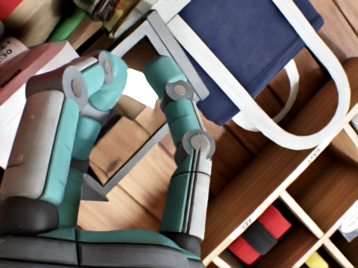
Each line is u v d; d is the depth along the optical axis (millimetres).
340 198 593
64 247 78
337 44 650
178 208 127
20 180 84
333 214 577
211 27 423
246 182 611
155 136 324
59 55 165
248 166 653
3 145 155
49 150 90
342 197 590
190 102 159
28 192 82
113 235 86
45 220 82
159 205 651
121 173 316
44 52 168
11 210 79
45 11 232
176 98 158
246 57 441
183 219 123
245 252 557
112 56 148
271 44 442
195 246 120
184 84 165
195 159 140
